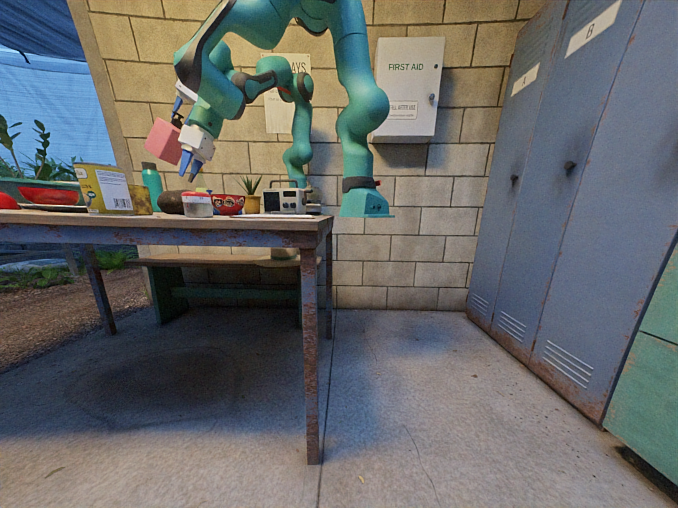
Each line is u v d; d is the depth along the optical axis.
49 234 0.522
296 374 1.080
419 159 1.515
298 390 0.985
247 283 1.766
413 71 1.264
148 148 0.869
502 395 0.979
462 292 1.753
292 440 0.773
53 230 0.520
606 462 0.743
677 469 0.612
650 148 0.715
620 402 0.707
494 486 0.661
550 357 1.001
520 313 1.169
